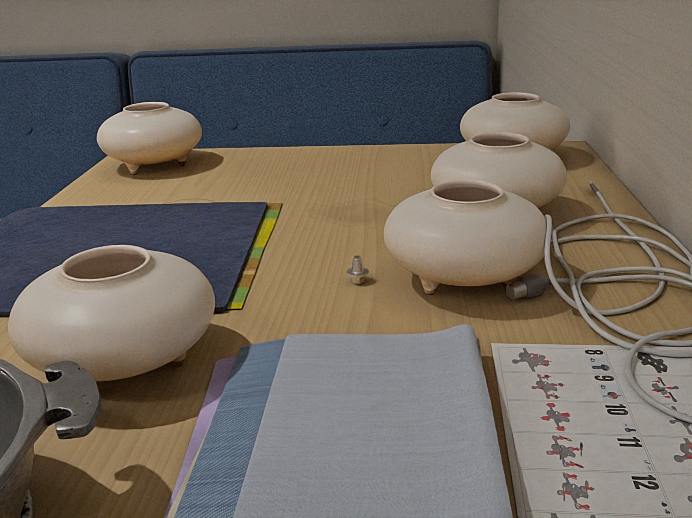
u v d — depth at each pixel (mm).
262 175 814
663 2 623
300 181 788
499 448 336
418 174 794
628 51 721
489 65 1616
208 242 624
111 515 335
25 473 301
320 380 405
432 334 443
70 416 310
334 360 423
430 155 860
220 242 623
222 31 1750
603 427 378
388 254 598
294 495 322
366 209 698
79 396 324
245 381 415
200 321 418
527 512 325
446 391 386
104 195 772
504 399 405
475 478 319
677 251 579
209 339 481
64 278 410
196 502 324
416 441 352
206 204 714
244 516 311
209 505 321
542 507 328
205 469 345
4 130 1736
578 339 462
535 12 1218
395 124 1660
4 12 1769
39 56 1704
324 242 627
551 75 1093
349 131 1673
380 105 1652
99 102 1701
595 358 439
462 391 381
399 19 1709
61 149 1737
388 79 1636
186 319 409
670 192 611
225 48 1679
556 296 517
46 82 1698
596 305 502
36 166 1753
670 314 486
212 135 1700
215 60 1657
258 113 1678
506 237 478
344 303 521
